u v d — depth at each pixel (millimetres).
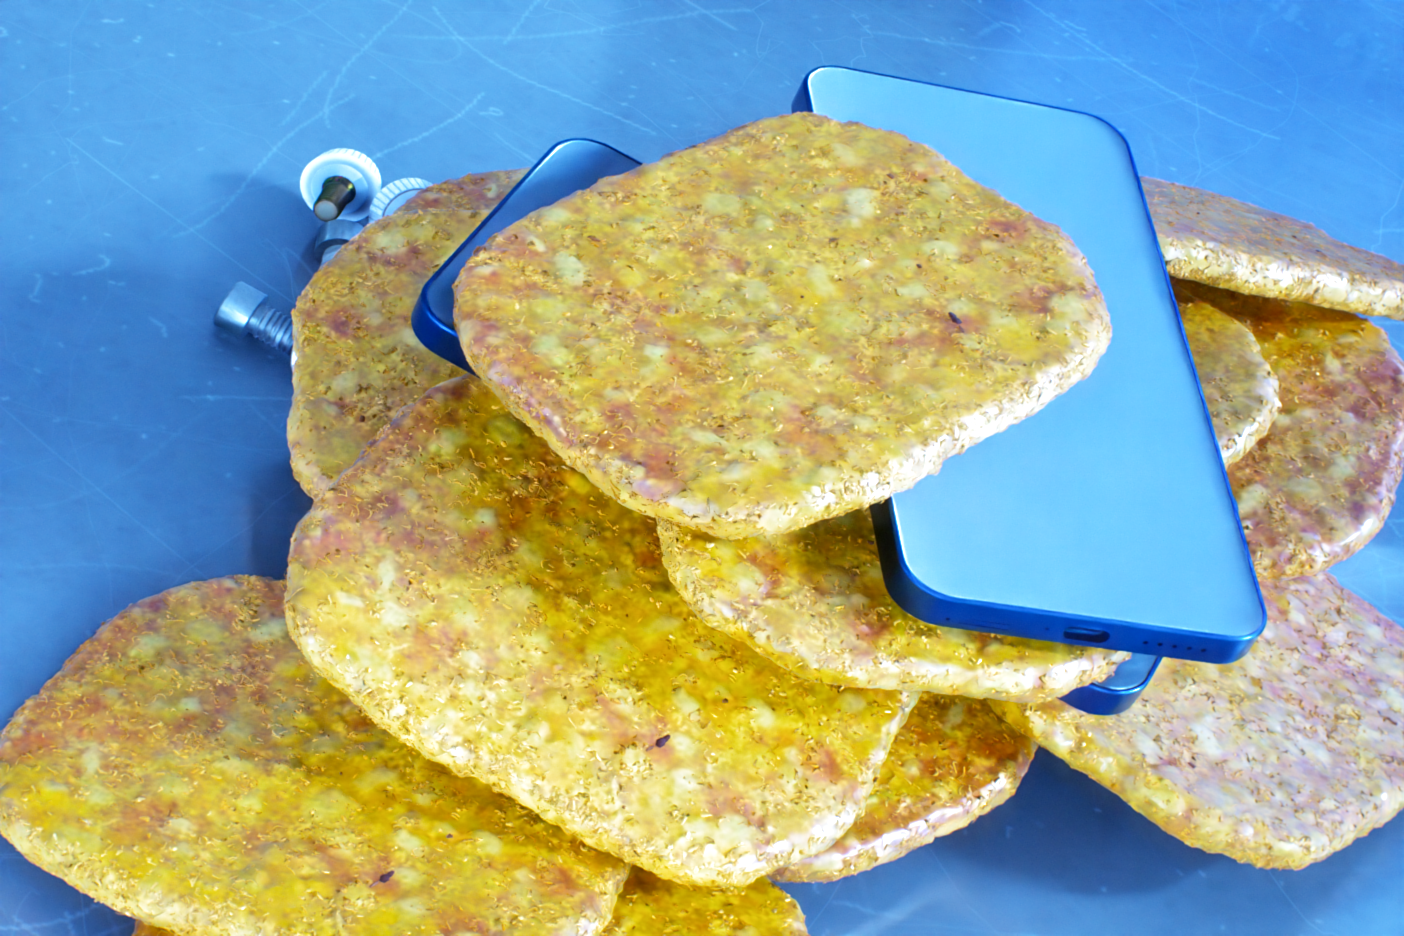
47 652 706
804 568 675
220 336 790
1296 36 1001
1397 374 801
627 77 904
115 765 667
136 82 852
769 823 663
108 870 644
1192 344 783
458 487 695
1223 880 739
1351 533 762
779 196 725
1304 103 975
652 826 656
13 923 653
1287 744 738
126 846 649
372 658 665
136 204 818
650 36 920
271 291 806
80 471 747
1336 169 954
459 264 719
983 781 716
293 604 669
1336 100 981
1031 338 699
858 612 672
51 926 654
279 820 659
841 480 669
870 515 691
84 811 655
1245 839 709
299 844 654
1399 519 846
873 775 682
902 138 740
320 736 680
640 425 676
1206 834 708
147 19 872
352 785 669
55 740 670
